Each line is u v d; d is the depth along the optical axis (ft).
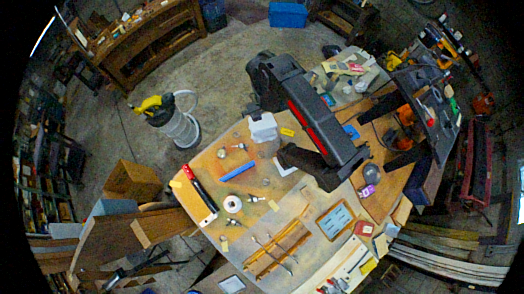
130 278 2.243
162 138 5.178
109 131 4.965
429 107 1.392
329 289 1.706
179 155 5.095
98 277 1.198
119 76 4.359
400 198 2.310
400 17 4.534
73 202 3.626
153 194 4.442
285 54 0.953
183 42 5.940
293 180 2.244
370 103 2.660
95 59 2.735
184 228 1.808
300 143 2.390
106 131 4.943
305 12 6.369
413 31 4.524
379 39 6.579
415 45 2.355
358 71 2.718
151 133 5.178
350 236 2.062
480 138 2.437
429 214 4.082
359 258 1.944
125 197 3.114
